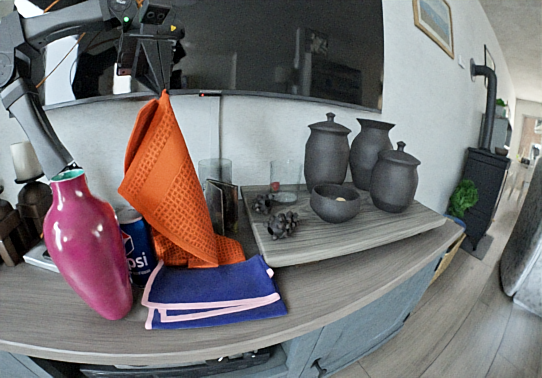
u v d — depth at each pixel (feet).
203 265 1.018
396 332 1.963
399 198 1.394
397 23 2.181
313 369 1.287
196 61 1.419
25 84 0.541
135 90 1.311
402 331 2.078
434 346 1.676
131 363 0.499
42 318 0.445
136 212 0.837
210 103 1.725
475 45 3.396
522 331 1.158
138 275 0.790
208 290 0.862
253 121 1.959
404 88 2.581
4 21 0.306
